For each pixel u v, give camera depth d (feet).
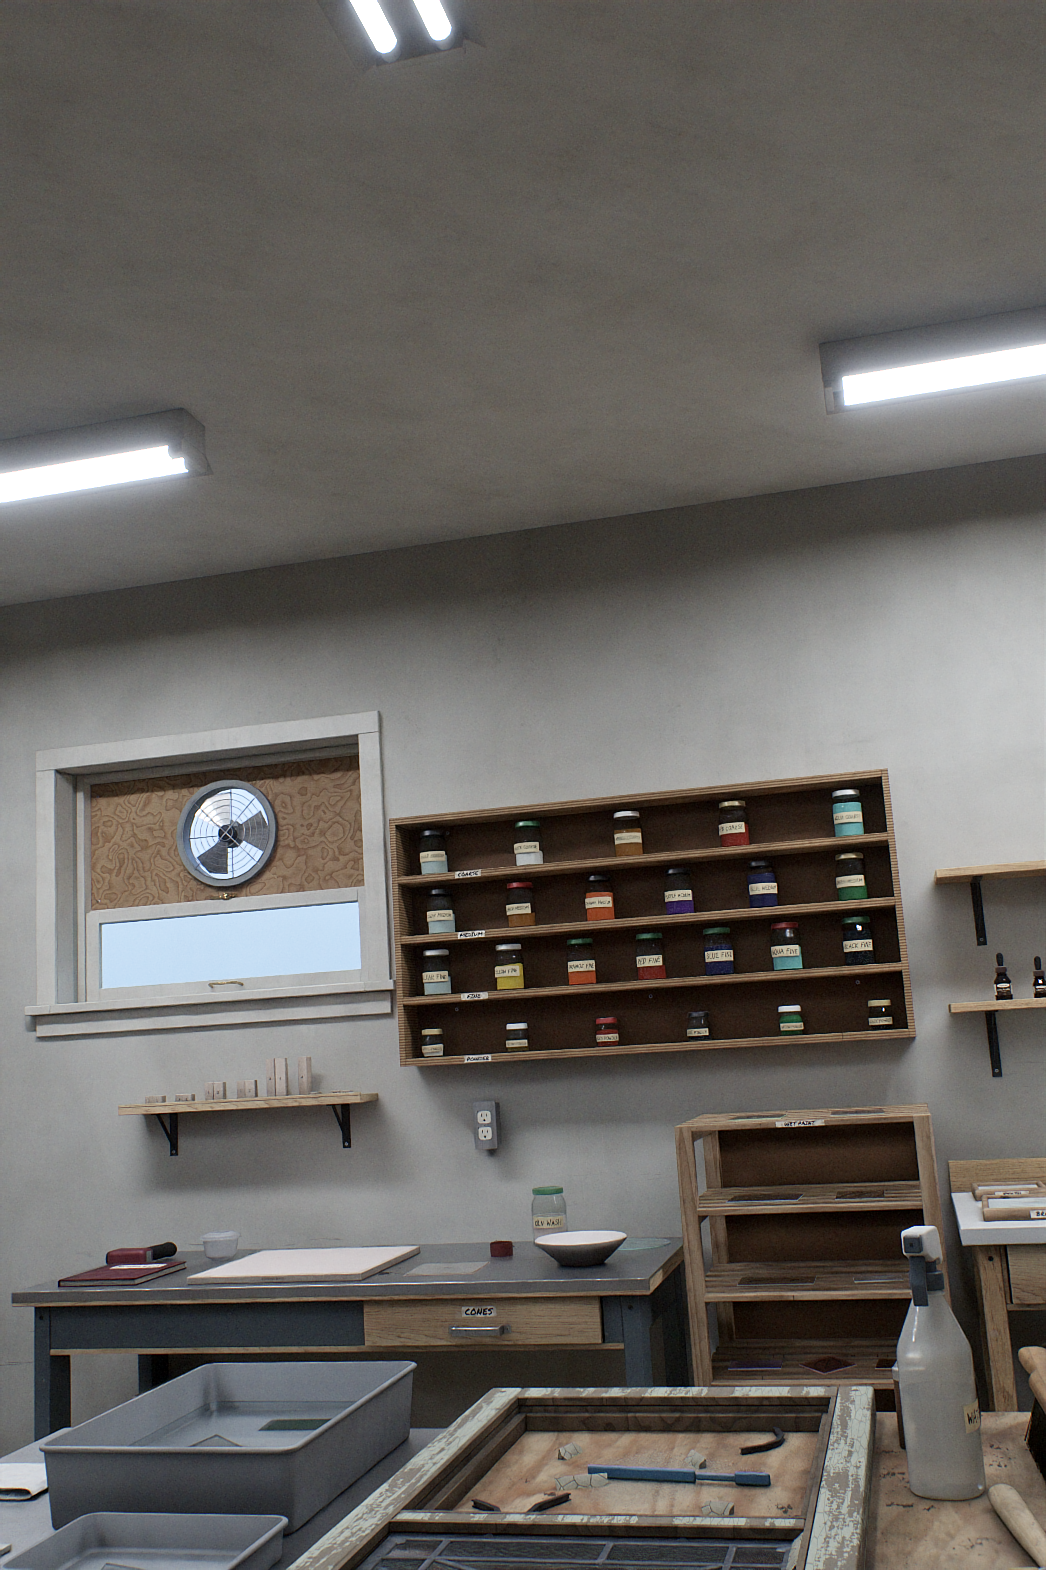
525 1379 11.646
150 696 13.450
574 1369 11.564
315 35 6.468
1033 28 6.708
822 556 12.094
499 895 12.306
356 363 9.545
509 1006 12.135
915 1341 4.663
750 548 12.257
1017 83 7.096
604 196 7.832
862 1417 5.137
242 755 13.427
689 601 12.316
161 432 10.038
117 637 13.634
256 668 13.226
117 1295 10.469
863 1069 11.377
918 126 7.388
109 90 6.748
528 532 12.776
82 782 13.866
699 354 9.710
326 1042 12.503
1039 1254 9.034
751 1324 11.225
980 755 11.529
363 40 6.127
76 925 13.628
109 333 8.964
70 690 13.671
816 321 9.356
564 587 12.613
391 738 12.793
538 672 12.551
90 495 11.455
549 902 12.189
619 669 12.375
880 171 7.757
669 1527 4.119
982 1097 11.129
